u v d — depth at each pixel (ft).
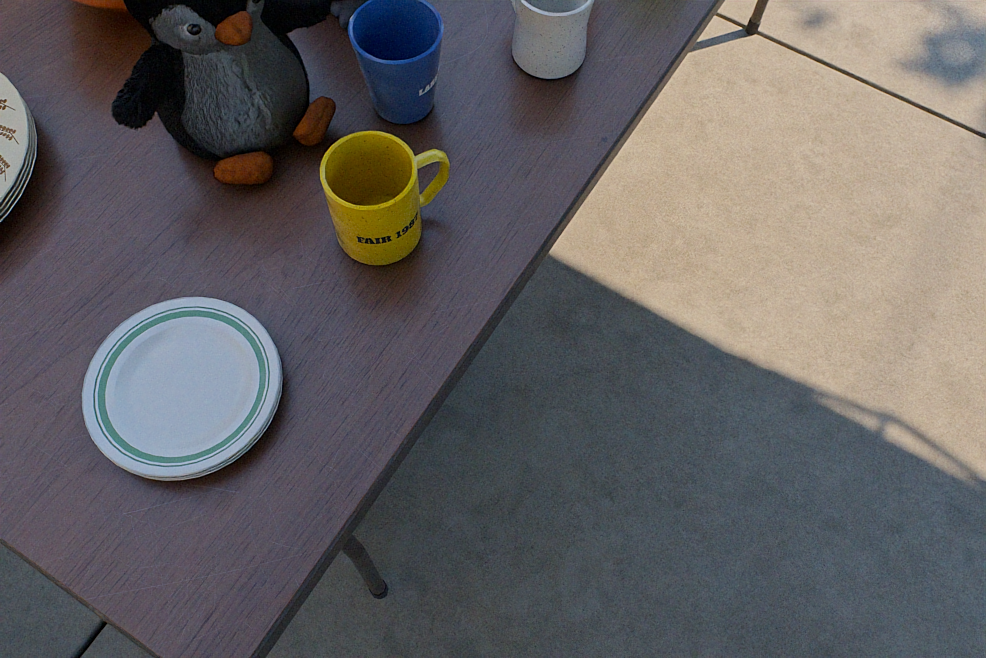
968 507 4.803
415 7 2.628
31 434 2.281
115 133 2.736
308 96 2.758
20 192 2.538
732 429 4.954
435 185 2.548
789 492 4.799
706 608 4.499
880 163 5.868
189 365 2.340
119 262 2.527
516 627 4.417
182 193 2.644
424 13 2.626
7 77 2.820
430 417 2.413
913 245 5.577
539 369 5.075
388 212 2.311
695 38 3.088
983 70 6.292
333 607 4.423
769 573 4.594
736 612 4.496
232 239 2.578
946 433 4.997
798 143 5.918
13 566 4.448
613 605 4.486
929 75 6.249
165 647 2.059
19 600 4.375
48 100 2.785
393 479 4.740
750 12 6.462
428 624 4.405
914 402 5.078
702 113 6.003
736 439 4.928
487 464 4.800
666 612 4.481
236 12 2.259
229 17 2.238
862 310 5.344
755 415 4.999
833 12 6.497
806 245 5.544
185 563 2.148
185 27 2.221
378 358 2.422
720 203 5.665
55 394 2.334
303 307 2.485
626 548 4.622
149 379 2.316
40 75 2.830
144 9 2.202
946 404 5.080
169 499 2.219
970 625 4.515
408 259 2.572
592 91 2.895
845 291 5.401
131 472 2.184
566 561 4.578
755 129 5.958
